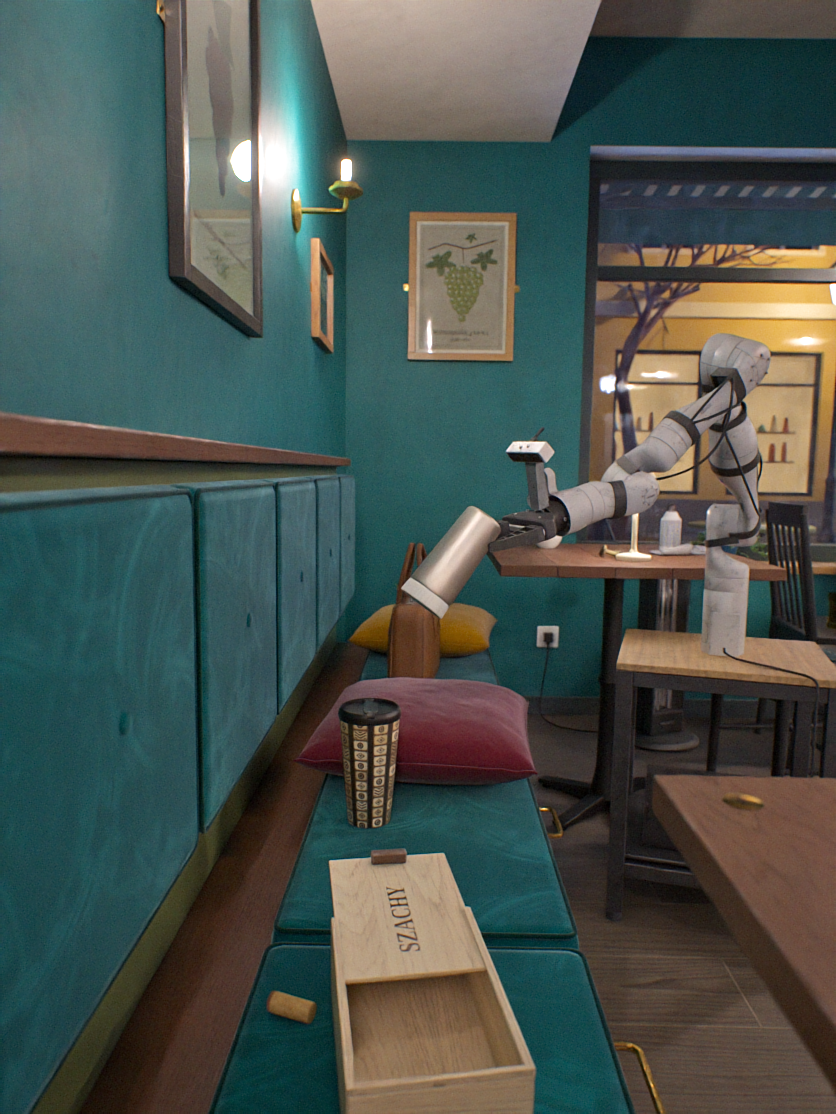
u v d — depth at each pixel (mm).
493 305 3003
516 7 2088
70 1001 542
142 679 669
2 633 448
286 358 1807
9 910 461
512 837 1116
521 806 1219
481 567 3126
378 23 2173
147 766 685
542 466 1304
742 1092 1254
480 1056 690
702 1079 1279
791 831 511
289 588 1365
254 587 1092
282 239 1737
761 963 406
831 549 3234
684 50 2902
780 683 1574
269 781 1441
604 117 2931
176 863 769
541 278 2999
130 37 861
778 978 387
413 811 1196
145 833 682
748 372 1409
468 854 1064
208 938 959
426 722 1277
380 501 3101
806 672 1603
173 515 743
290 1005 737
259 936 965
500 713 1332
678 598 2864
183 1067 753
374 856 884
